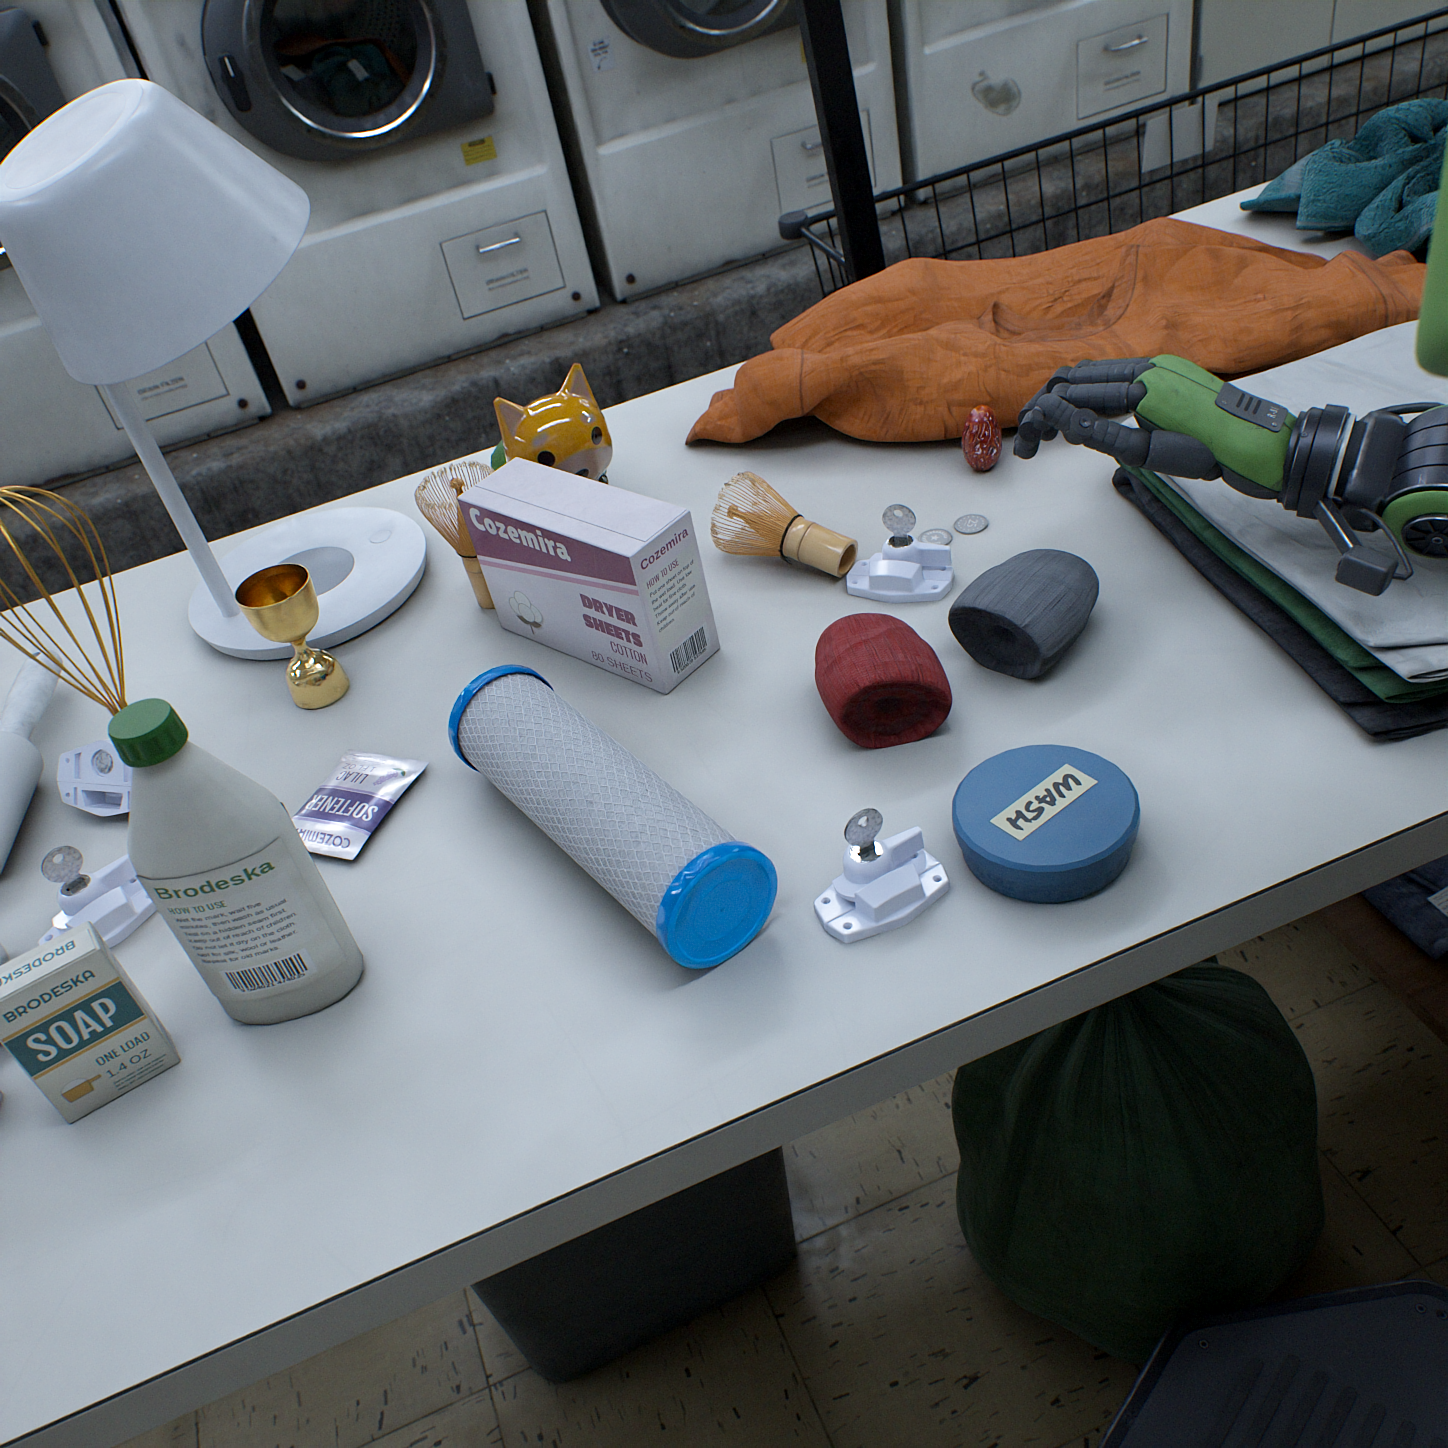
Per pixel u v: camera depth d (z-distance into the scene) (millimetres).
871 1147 1646
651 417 1240
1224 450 822
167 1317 658
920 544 979
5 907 895
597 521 905
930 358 1098
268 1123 732
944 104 2963
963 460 1100
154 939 849
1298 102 2062
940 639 937
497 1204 673
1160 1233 1214
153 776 675
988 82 2970
